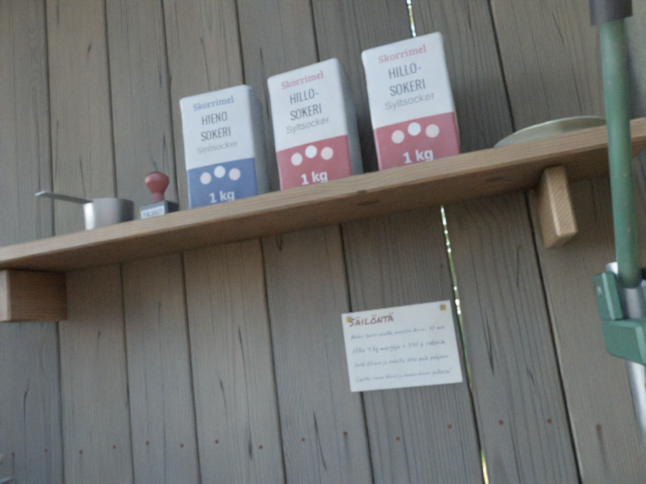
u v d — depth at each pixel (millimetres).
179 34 855
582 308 635
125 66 879
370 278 715
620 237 410
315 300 734
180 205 816
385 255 713
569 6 682
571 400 626
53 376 846
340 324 719
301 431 717
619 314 410
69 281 859
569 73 672
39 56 938
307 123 640
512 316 657
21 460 844
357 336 708
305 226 716
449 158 549
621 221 405
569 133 519
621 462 604
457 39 720
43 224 889
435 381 672
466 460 652
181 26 856
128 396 806
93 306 840
